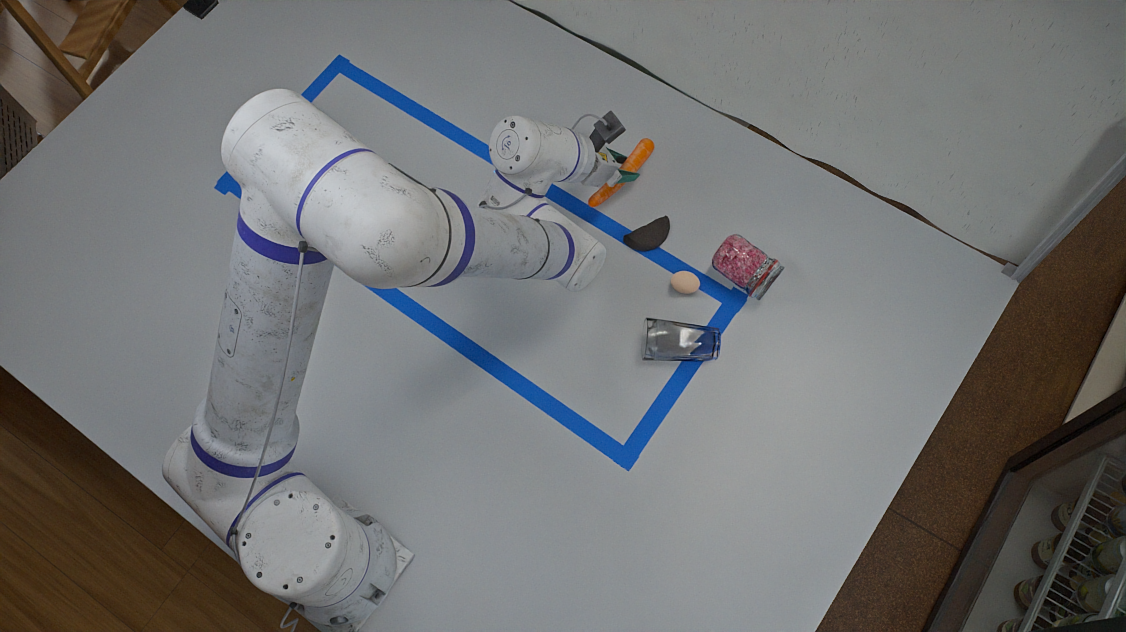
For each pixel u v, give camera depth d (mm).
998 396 2449
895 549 2313
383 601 1588
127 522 2459
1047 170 1513
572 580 1583
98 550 2434
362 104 2001
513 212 1578
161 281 1860
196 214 1917
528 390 1722
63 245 1907
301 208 1035
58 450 2551
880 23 1489
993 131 1515
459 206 1126
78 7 3180
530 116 1962
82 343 1816
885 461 1630
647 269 1805
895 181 1778
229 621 2342
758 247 1809
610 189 1798
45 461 2540
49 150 2003
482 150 1936
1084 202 1480
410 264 1029
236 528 1361
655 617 1551
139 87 2056
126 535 2445
